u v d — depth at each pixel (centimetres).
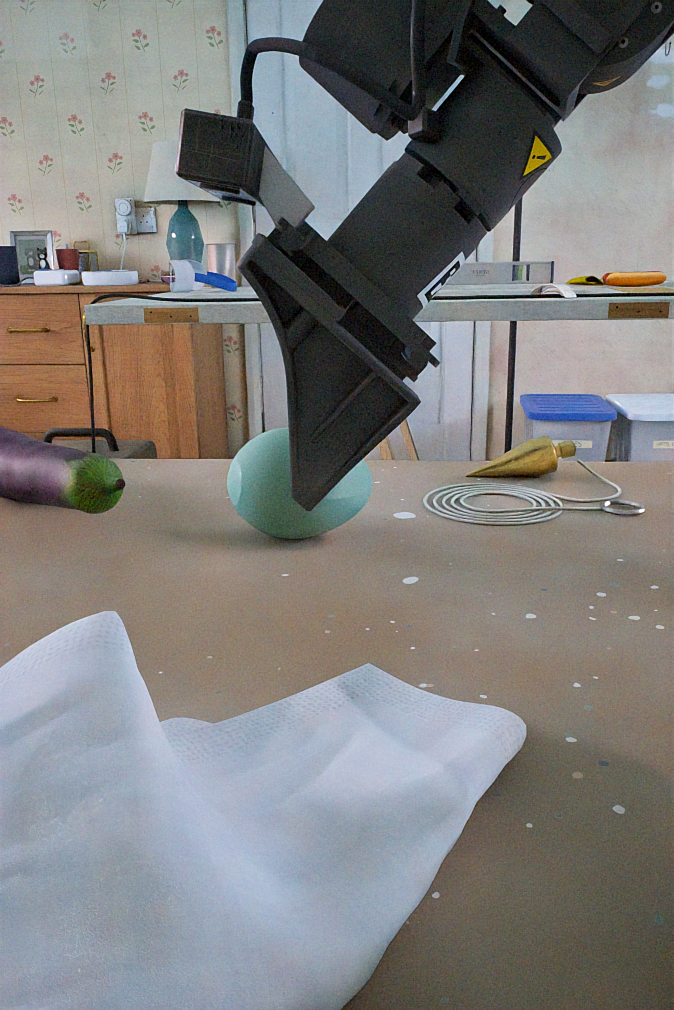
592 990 16.9
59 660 21.1
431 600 36.1
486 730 23.8
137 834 16.9
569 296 144.6
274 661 30.9
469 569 39.5
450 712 26.0
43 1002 14.5
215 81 292.2
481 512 48.2
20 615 35.3
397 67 36.4
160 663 30.9
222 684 29.3
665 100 280.7
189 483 55.4
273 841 20.8
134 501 51.5
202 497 52.1
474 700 28.0
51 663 21.2
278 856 20.1
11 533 45.9
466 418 318.8
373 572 39.4
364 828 20.6
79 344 279.3
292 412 38.6
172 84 293.8
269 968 15.6
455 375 314.4
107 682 20.2
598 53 33.3
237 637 32.9
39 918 15.8
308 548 42.7
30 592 37.7
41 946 15.3
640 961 17.6
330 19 36.5
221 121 33.2
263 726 26.3
